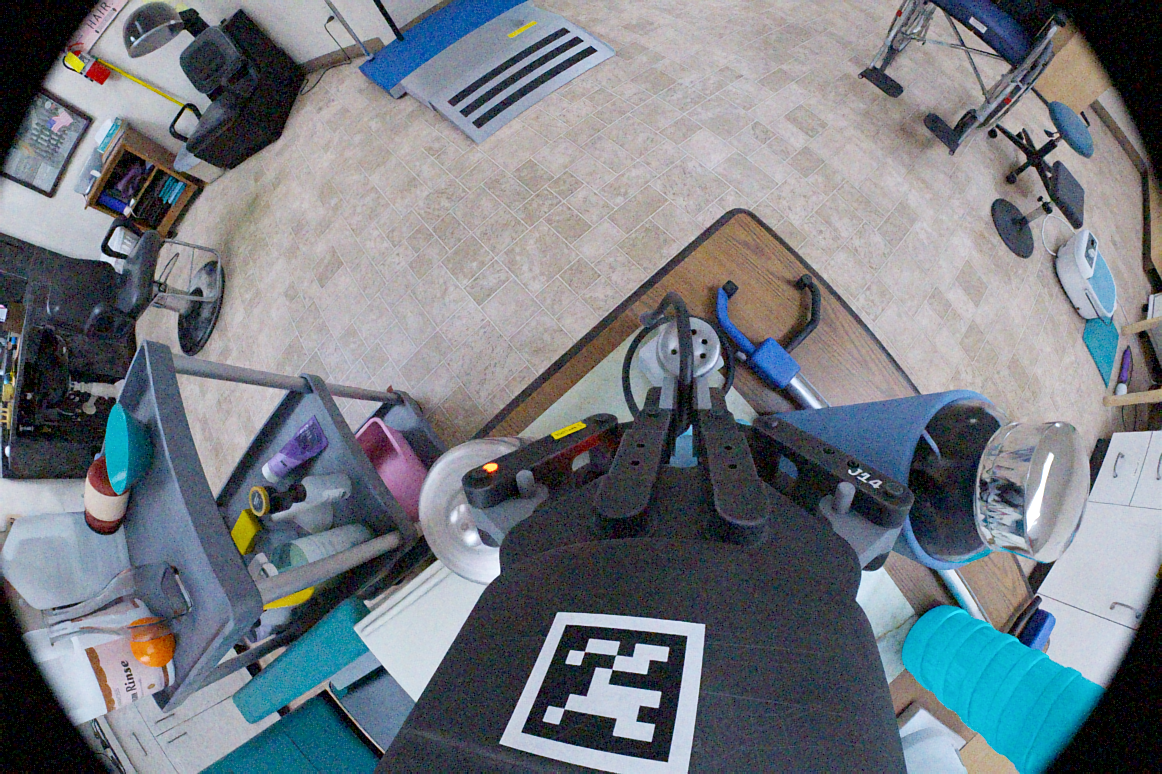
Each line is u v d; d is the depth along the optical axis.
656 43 1.238
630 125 1.187
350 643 0.359
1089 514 0.566
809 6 1.173
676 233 1.105
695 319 0.222
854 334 0.294
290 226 1.396
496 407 1.115
